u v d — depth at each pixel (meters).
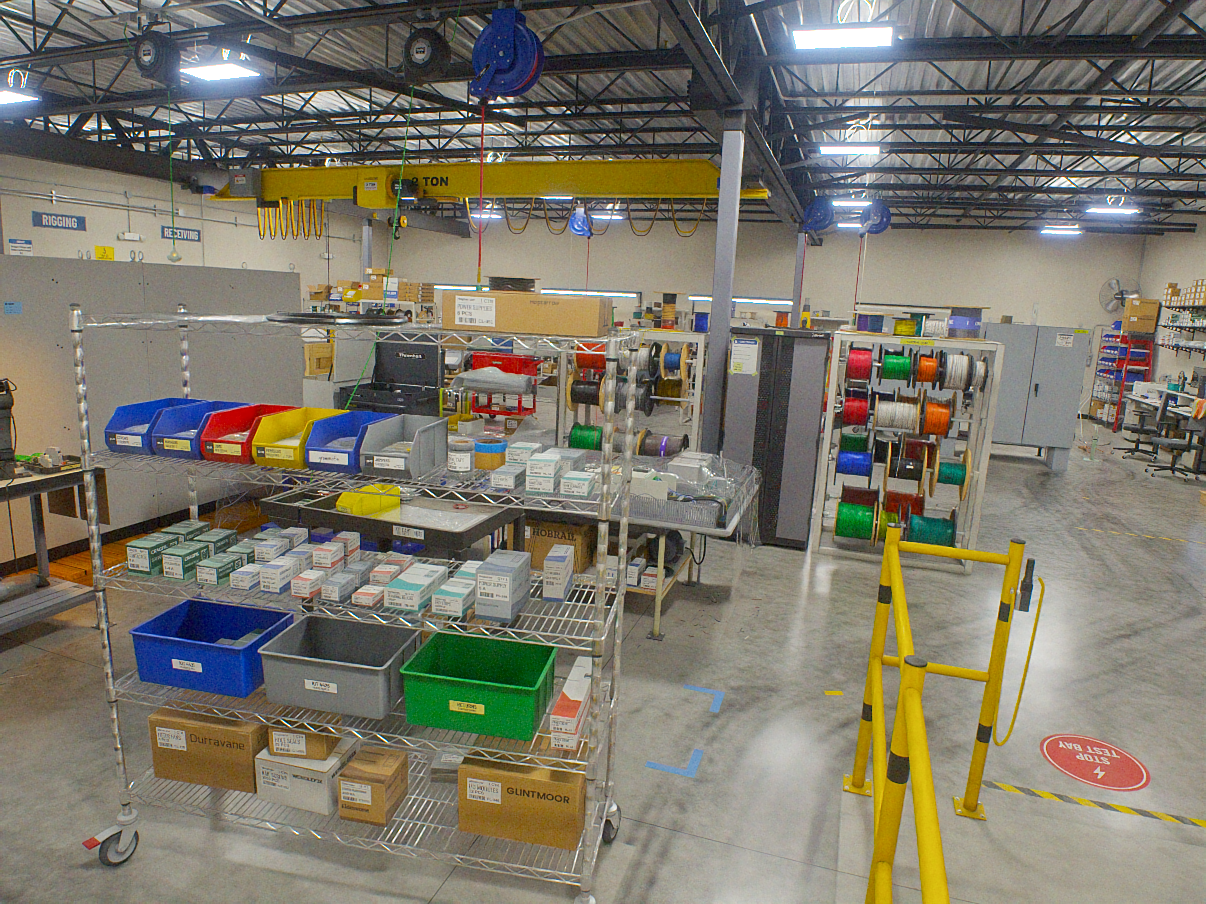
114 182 12.085
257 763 2.230
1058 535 6.474
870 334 5.446
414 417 2.186
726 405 5.703
